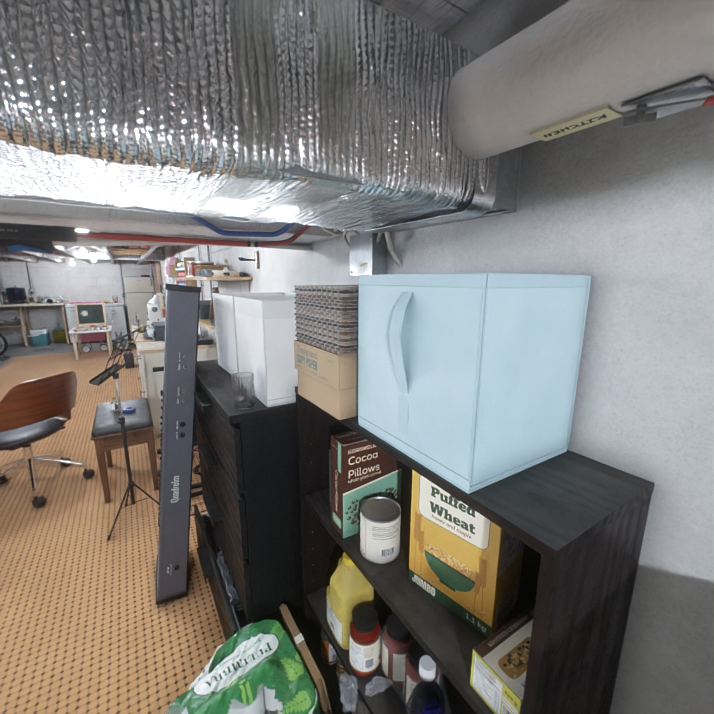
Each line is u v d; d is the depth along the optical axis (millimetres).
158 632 1431
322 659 1258
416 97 486
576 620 510
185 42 342
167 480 1472
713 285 503
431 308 572
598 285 625
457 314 527
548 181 677
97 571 1728
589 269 634
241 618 1350
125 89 327
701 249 510
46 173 398
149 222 1011
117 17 317
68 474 2583
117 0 315
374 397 739
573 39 369
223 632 1366
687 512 555
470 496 544
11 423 2094
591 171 615
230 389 1268
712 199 495
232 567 1307
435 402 586
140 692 1223
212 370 1532
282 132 405
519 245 740
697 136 501
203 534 1602
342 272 1344
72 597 1586
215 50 356
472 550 697
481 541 679
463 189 559
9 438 2194
